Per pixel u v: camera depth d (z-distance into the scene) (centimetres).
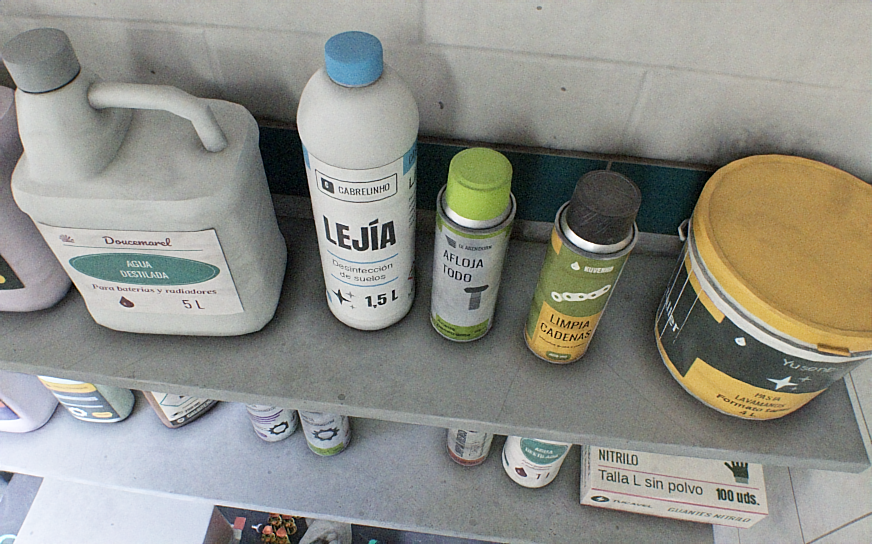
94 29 58.3
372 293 58.1
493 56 55.8
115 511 111.3
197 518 111.2
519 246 70.7
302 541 132.7
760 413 56.6
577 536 86.1
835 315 45.2
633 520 87.5
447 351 62.2
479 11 52.6
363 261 54.3
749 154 60.7
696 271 52.1
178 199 47.3
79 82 45.8
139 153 49.6
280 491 89.0
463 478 90.7
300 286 66.6
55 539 107.9
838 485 81.5
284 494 88.8
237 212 50.8
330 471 90.9
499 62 56.2
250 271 56.3
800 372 49.2
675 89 56.1
